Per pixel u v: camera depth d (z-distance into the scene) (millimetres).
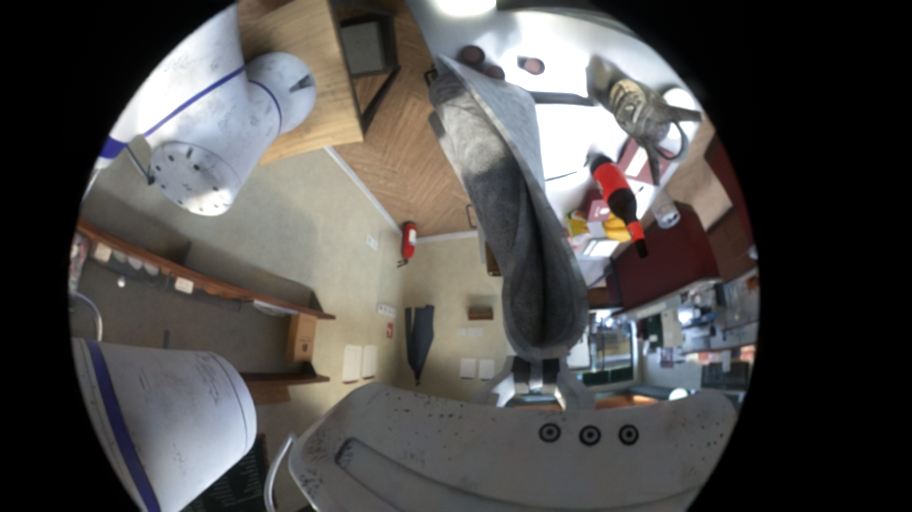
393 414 83
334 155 1140
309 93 199
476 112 116
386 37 335
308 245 1020
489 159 108
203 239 460
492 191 108
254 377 593
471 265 2056
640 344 2695
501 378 92
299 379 757
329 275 1189
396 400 92
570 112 178
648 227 1172
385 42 362
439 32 115
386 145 1130
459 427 65
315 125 292
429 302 2129
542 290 101
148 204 195
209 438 50
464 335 1888
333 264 1224
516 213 102
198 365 73
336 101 244
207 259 487
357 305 1461
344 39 289
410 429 72
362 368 1466
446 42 133
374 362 1633
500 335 1764
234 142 124
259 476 501
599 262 2314
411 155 1218
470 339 1864
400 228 2207
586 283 3242
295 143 329
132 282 182
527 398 3585
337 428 80
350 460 64
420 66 558
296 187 894
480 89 108
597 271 2626
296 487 670
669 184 550
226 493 302
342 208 1293
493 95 120
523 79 173
